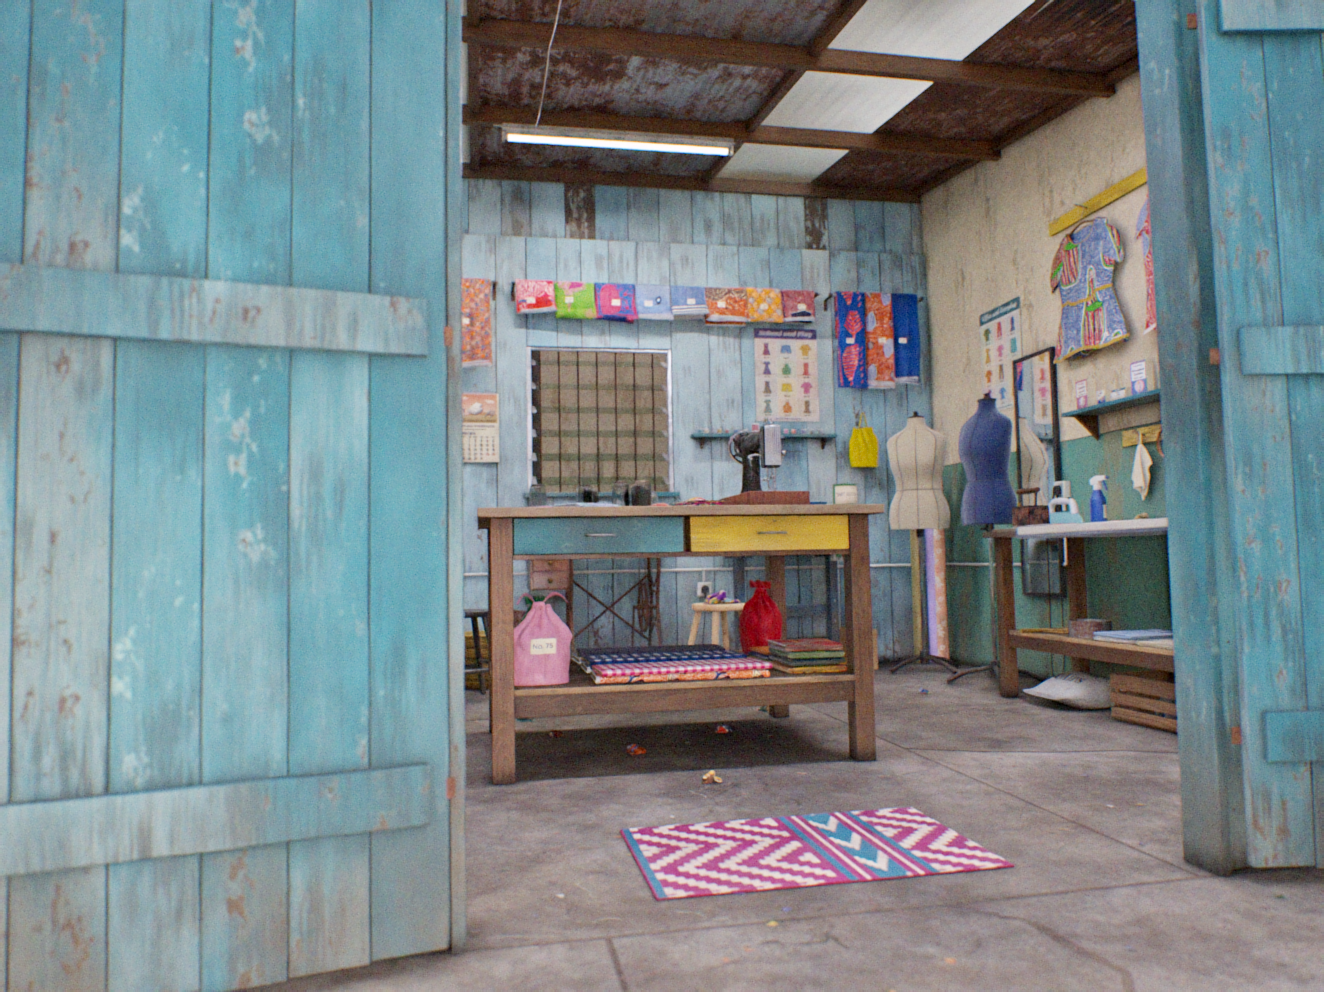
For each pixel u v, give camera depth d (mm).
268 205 1547
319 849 1511
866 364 5959
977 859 2068
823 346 6023
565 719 4057
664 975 1536
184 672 1452
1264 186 1972
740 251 5960
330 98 1597
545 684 3025
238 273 1522
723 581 5794
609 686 2967
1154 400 4063
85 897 1379
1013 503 4805
